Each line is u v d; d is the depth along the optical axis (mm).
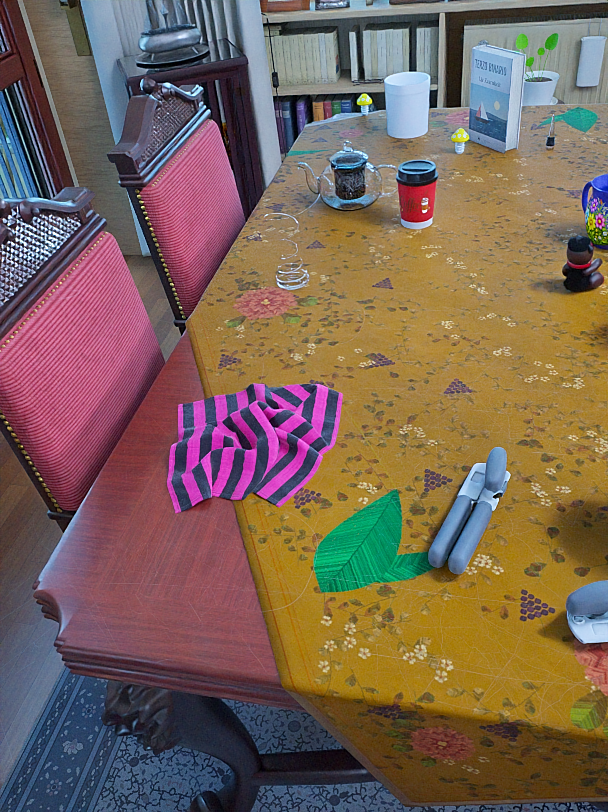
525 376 1131
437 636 798
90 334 1266
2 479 2238
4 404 1120
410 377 1158
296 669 783
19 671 1712
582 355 1157
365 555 893
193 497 987
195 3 2832
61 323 1203
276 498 981
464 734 752
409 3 2820
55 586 906
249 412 1058
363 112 2133
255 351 1257
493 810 1373
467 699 738
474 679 755
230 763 1248
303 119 3188
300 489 991
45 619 1819
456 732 753
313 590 861
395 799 1405
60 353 1192
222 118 3102
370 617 825
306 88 3078
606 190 1404
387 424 1076
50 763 1528
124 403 1365
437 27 2867
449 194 1668
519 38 2642
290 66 3084
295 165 1894
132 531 965
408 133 1958
